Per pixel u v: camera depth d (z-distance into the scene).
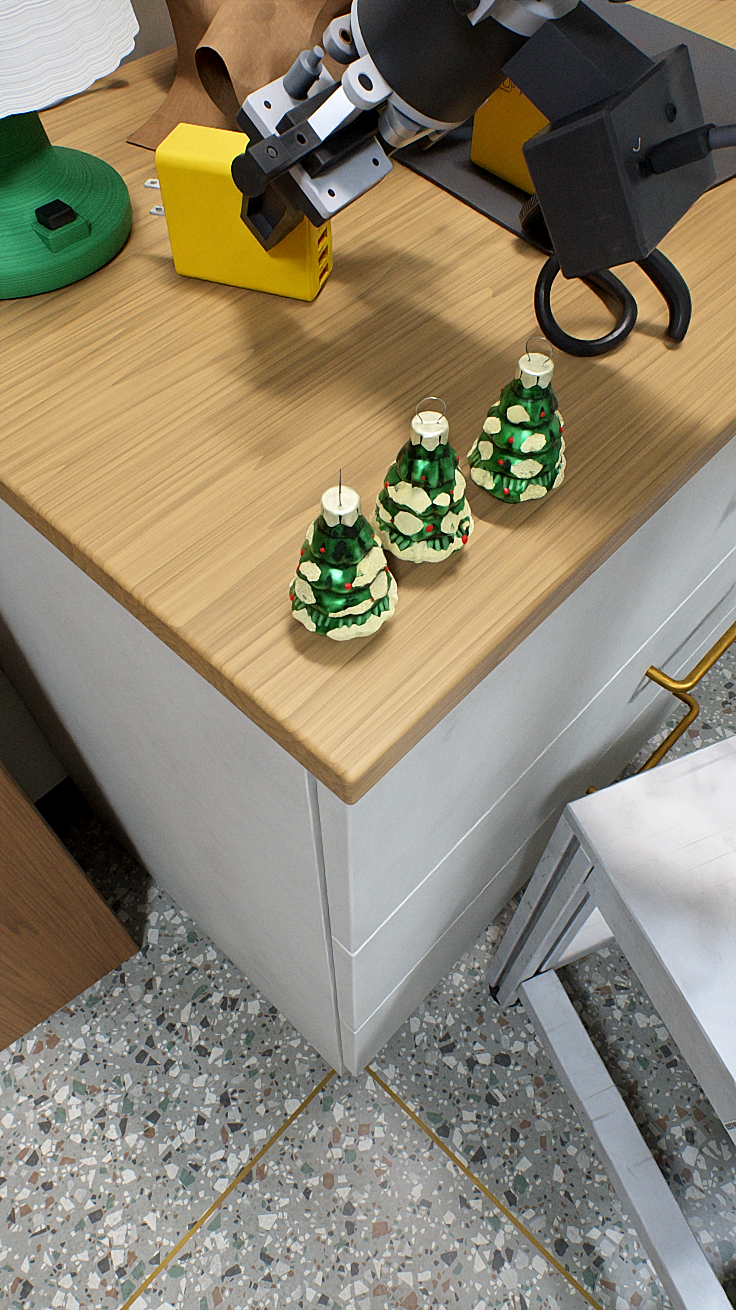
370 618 0.285
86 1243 0.834
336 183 0.313
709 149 0.268
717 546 0.581
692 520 0.468
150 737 0.489
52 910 0.784
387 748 0.280
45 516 0.336
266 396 0.374
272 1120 0.893
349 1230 0.840
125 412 0.368
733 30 0.580
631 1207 0.741
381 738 0.280
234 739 0.359
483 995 0.961
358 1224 0.842
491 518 0.334
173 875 0.856
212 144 0.375
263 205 0.366
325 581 0.271
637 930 0.538
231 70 0.415
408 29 0.281
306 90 0.305
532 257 0.432
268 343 0.394
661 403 0.371
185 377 0.381
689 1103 0.901
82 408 0.369
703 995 0.510
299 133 0.294
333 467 0.349
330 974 0.561
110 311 0.408
